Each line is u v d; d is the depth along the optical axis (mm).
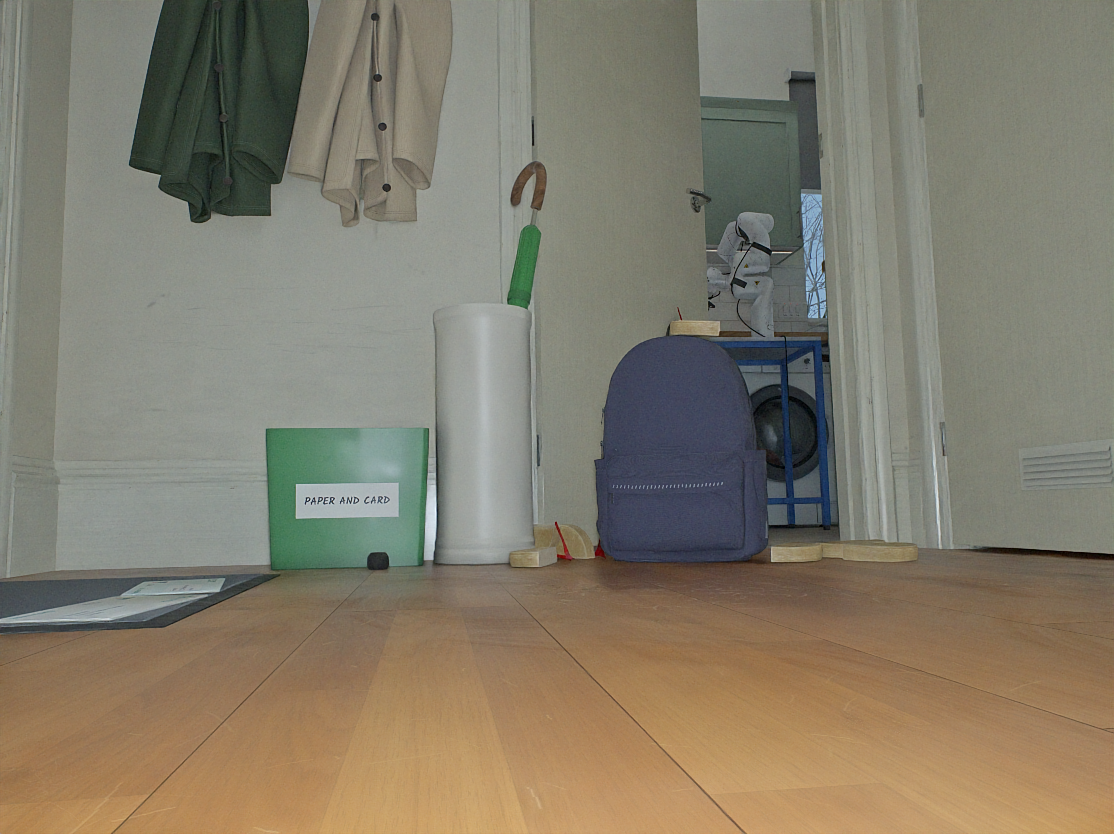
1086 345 1458
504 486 1602
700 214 2588
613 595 965
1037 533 1576
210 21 1694
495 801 285
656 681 479
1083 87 1465
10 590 1143
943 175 1861
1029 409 1596
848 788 292
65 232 1768
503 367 1627
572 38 2178
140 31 1837
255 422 1782
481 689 466
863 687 454
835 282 2067
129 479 1710
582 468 2059
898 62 2006
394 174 1774
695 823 262
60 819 278
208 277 1800
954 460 1823
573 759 332
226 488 1738
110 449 1734
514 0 1957
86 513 1693
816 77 2194
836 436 2089
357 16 1707
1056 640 598
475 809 278
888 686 455
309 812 279
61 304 1751
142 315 1772
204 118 1673
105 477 1706
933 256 1897
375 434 1580
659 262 2394
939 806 274
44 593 1083
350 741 365
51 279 1710
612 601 901
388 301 1851
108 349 1755
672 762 325
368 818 272
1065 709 399
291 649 620
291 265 1829
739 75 4706
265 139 1698
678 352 1569
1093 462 1439
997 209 1685
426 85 1854
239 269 1812
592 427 2102
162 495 1718
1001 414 1673
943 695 432
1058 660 522
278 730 386
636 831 257
